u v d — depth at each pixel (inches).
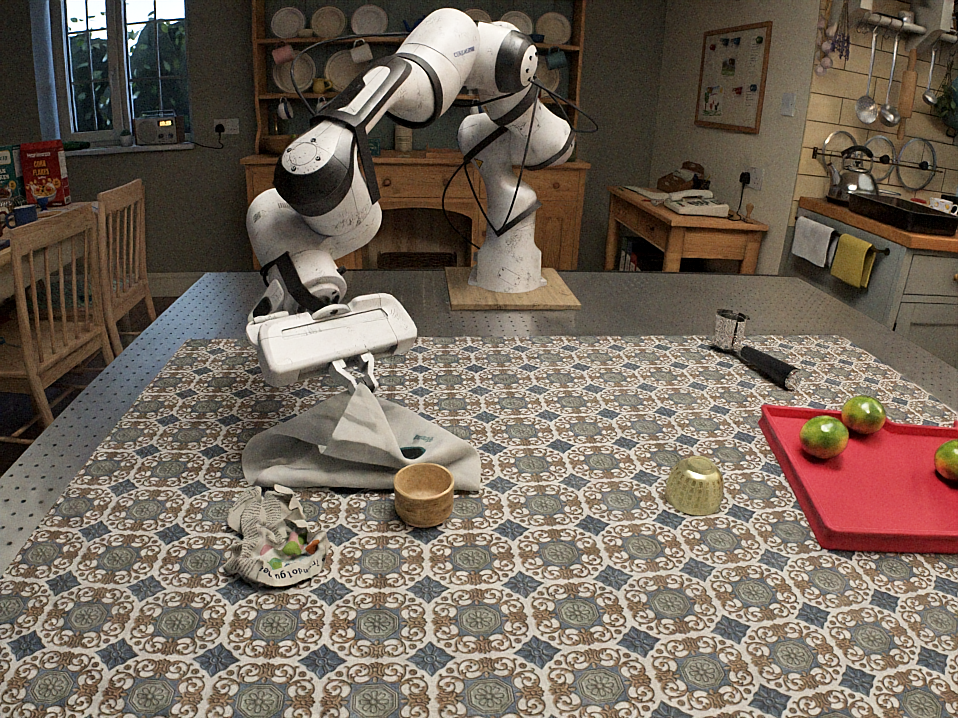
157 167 125.73
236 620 19.41
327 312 27.67
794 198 80.87
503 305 49.65
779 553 23.39
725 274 64.08
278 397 34.48
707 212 88.71
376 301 29.57
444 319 47.36
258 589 20.85
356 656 18.47
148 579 20.69
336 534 23.97
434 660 18.51
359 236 30.32
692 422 33.52
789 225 82.49
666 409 34.87
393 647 18.91
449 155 113.03
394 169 113.71
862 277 66.82
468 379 37.66
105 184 125.75
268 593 20.72
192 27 114.50
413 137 127.70
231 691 16.75
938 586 20.98
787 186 82.11
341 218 28.39
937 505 25.16
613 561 23.08
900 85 74.89
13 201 88.27
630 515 25.78
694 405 35.42
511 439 31.34
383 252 137.58
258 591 20.76
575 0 117.70
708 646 19.09
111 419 31.14
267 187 112.69
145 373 36.57
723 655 18.70
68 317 78.65
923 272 61.57
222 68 118.83
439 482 26.10
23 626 17.69
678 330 47.12
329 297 29.15
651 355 42.19
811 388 38.03
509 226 50.43
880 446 30.22
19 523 22.58
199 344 41.06
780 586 21.63
